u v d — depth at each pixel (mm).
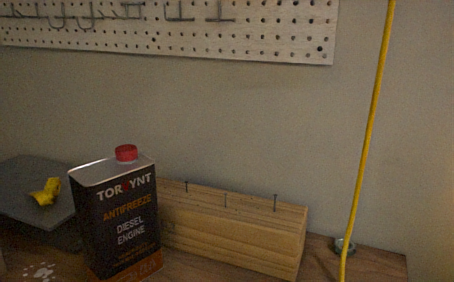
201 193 615
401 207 579
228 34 576
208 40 594
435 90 502
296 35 532
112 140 799
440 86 498
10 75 868
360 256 591
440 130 517
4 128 951
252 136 648
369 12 503
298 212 558
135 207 491
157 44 637
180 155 733
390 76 520
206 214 553
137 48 658
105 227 463
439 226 565
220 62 625
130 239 499
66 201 681
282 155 636
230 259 564
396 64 512
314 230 662
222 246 561
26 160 856
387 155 560
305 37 528
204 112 674
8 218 684
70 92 803
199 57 638
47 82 823
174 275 547
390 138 550
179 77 670
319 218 649
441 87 498
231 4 557
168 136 729
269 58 561
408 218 581
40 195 647
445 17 469
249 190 692
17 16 749
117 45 682
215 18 576
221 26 576
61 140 872
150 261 539
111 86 747
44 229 607
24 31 764
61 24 714
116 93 748
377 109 543
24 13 746
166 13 609
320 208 641
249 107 631
